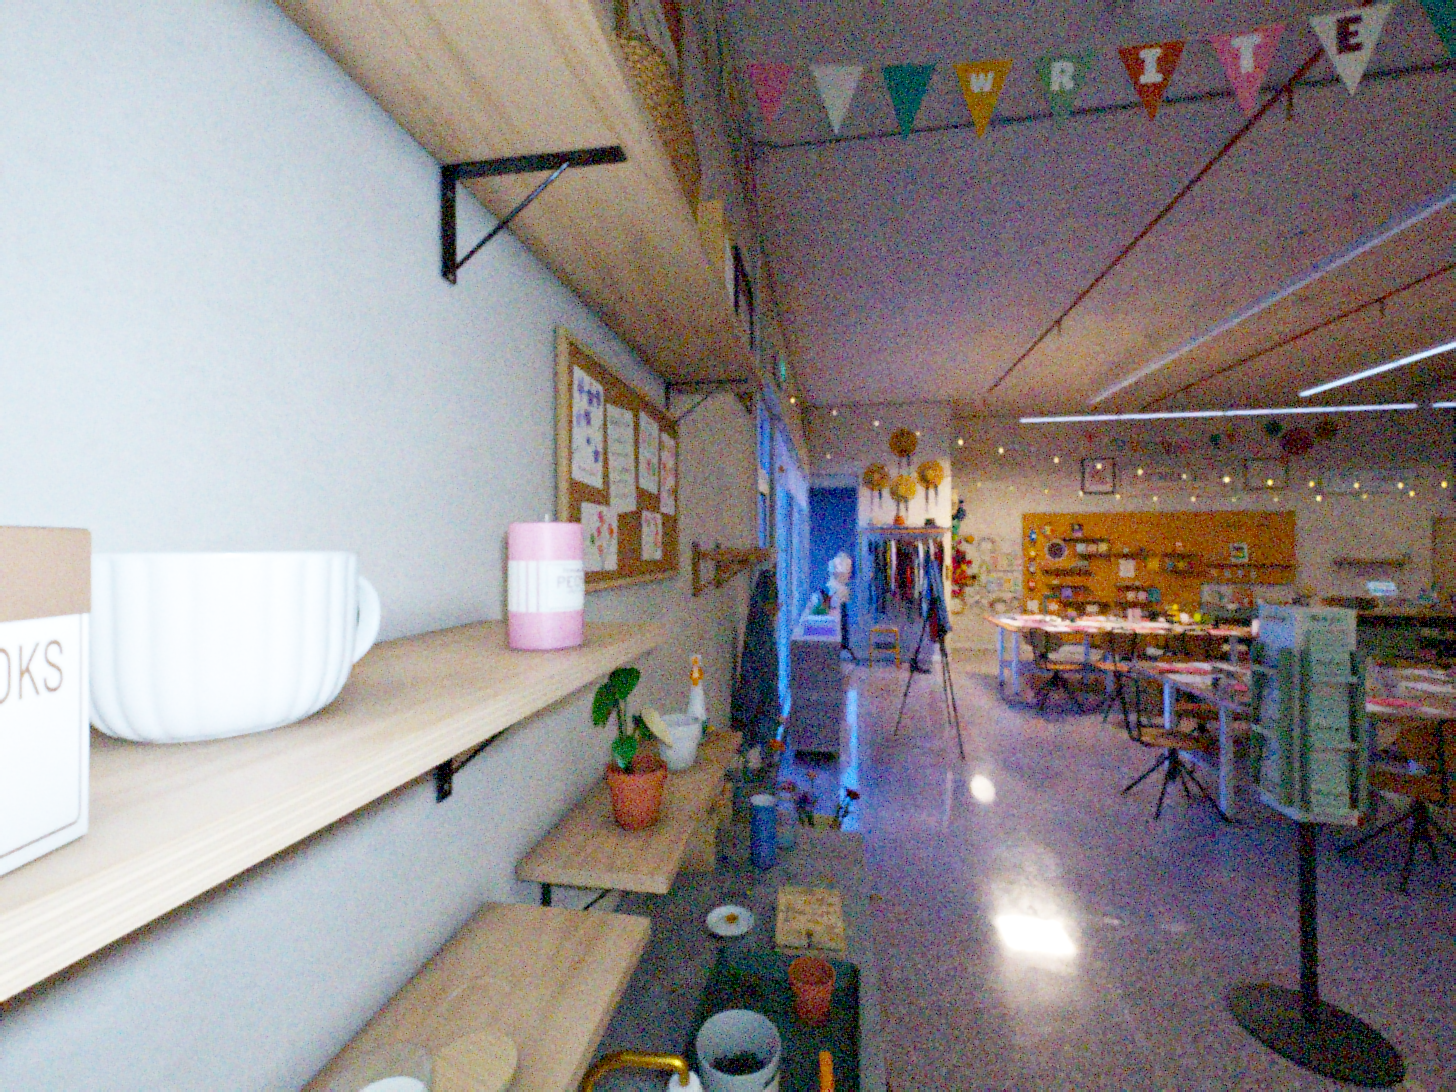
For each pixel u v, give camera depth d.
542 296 0.946
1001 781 4.280
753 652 2.597
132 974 0.401
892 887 2.948
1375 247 4.340
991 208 3.792
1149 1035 2.073
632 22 1.336
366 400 0.593
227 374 0.460
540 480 0.938
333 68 0.559
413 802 0.659
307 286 0.529
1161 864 3.176
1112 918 2.714
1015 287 4.938
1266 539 9.058
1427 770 3.807
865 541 8.907
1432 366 7.205
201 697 0.286
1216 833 3.524
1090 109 2.950
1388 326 5.888
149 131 0.411
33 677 0.183
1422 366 7.201
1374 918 2.739
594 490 1.115
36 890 0.169
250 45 0.481
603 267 0.955
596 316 1.157
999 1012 2.166
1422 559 8.788
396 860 0.634
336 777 0.258
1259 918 2.726
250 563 0.293
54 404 0.361
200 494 0.441
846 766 4.565
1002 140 3.165
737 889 1.484
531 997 0.623
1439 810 3.864
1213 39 1.668
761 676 2.575
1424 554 8.784
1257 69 1.645
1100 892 2.916
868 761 4.672
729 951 1.202
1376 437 8.878
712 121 2.233
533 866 0.859
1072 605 9.496
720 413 2.379
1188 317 5.609
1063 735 5.330
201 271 0.442
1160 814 3.767
